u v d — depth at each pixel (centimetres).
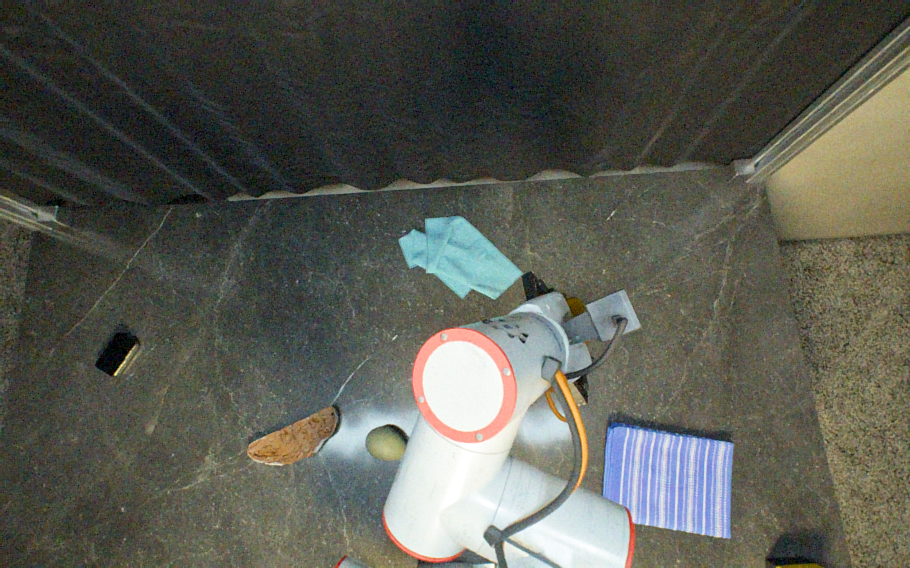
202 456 80.7
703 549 75.8
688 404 81.3
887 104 85.1
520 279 87.1
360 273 87.9
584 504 32.1
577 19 55.3
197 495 79.2
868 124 91.4
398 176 91.4
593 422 80.8
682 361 83.0
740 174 87.5
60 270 89.1
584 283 86.7
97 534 78.0
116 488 79.7
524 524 29.7
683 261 87.4
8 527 78.5
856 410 150.6
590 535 30.6
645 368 82.8
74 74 57.6
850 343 155.7
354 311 86.2
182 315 86.6
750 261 87.1
